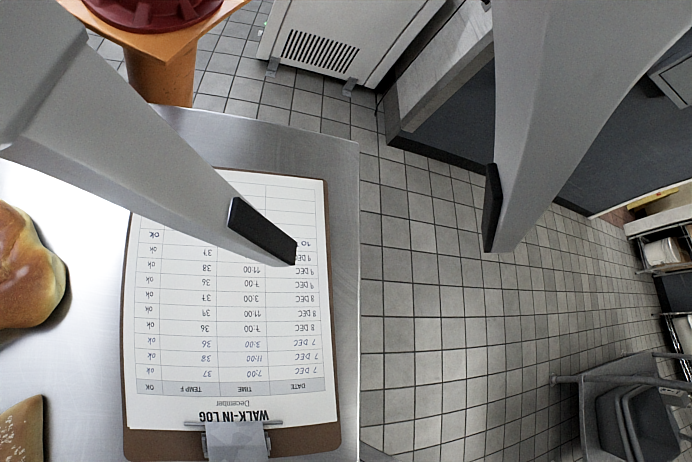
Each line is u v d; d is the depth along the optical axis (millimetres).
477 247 1710
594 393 1491
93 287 258
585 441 1348
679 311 2794
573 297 2023
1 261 195
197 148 349
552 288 1923
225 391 282
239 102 1391
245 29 1546
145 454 228
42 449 198
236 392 286
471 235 1718
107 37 315
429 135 1567
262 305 324
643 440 1454
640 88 1030
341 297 367
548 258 1992
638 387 1427
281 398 301
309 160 405
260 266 336
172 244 304
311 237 369
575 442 1646
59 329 231
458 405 1372
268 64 1472
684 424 2362
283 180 376
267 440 272
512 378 1556
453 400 1370
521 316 1712
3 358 207
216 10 389
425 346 1397
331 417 314
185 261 305
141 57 403
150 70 434
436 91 1282
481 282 1648
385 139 1672
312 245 366
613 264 2545
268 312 324
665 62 841
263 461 256
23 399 205
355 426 325
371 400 1223
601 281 2318
